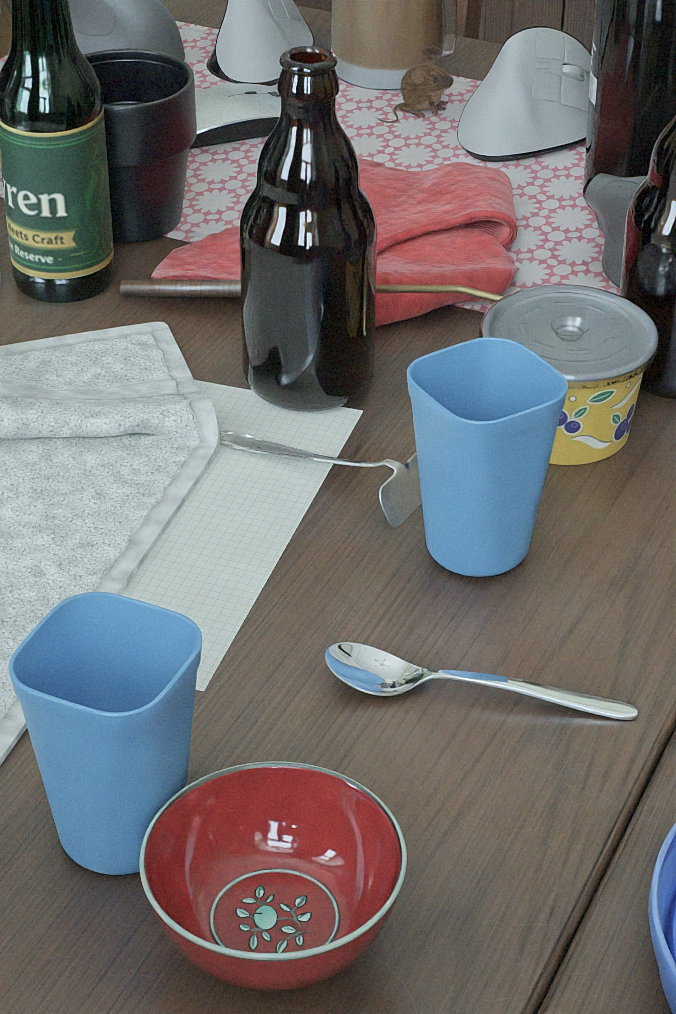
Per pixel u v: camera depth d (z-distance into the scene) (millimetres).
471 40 1464
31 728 749
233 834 783
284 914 762
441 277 1136
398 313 1127
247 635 912
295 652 902
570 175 1287
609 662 898
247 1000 741
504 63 1300
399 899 782
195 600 932
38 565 946
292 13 1435
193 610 926
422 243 1195
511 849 804
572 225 1232
